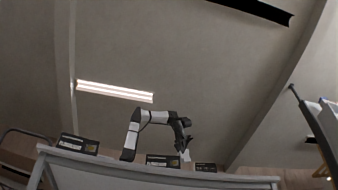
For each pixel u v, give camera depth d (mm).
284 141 4275
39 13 2581
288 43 2893
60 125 3957
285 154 4579
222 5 2514
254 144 3949
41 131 4091
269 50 2978
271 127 3988
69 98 3247
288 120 3879
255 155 4543
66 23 2490
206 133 4059
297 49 2877
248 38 2873
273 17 2594
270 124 3615
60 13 2401
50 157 911
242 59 3082
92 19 2697
